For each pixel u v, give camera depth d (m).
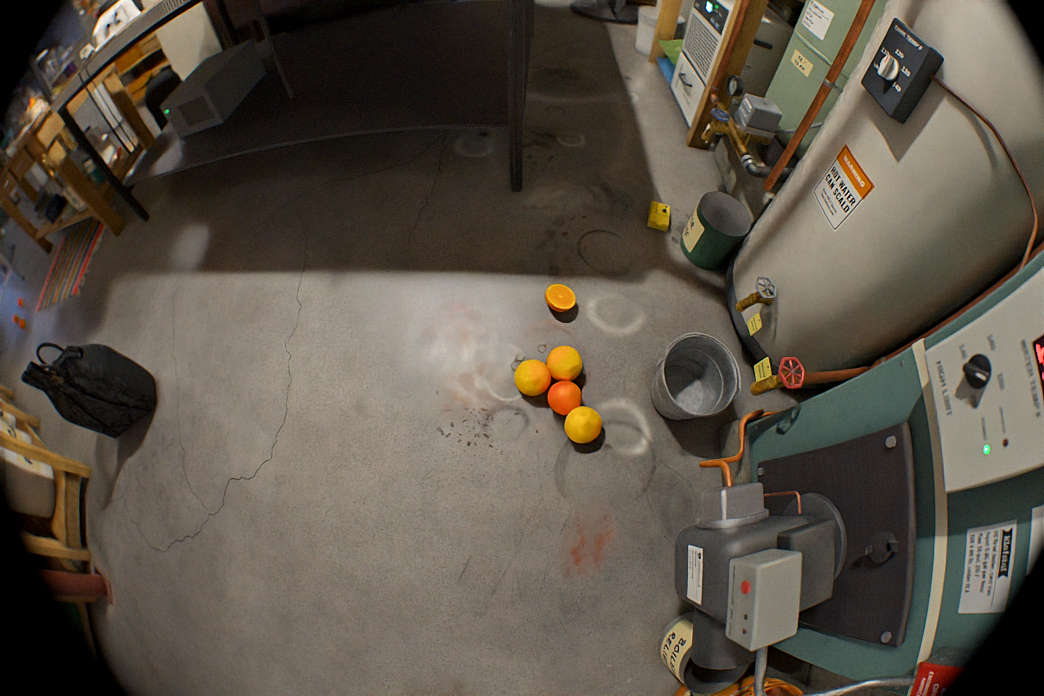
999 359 0.139
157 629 0.390
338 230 1.046
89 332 0.826
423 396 0.835
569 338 0.910
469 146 1.217
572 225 1.066
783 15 1.031
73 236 1.094
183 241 1.037
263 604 0.551
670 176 1.182
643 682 0.522
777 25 0.787
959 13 0.121
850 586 0.288
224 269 0.979
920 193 0.323
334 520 0.686
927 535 0.203
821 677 0.309
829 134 0.500
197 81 0.880
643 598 0.631
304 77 1.124
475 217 1.071
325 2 1.898
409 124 0.933
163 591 0.475
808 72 0.646
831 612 0.299
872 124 0.373
